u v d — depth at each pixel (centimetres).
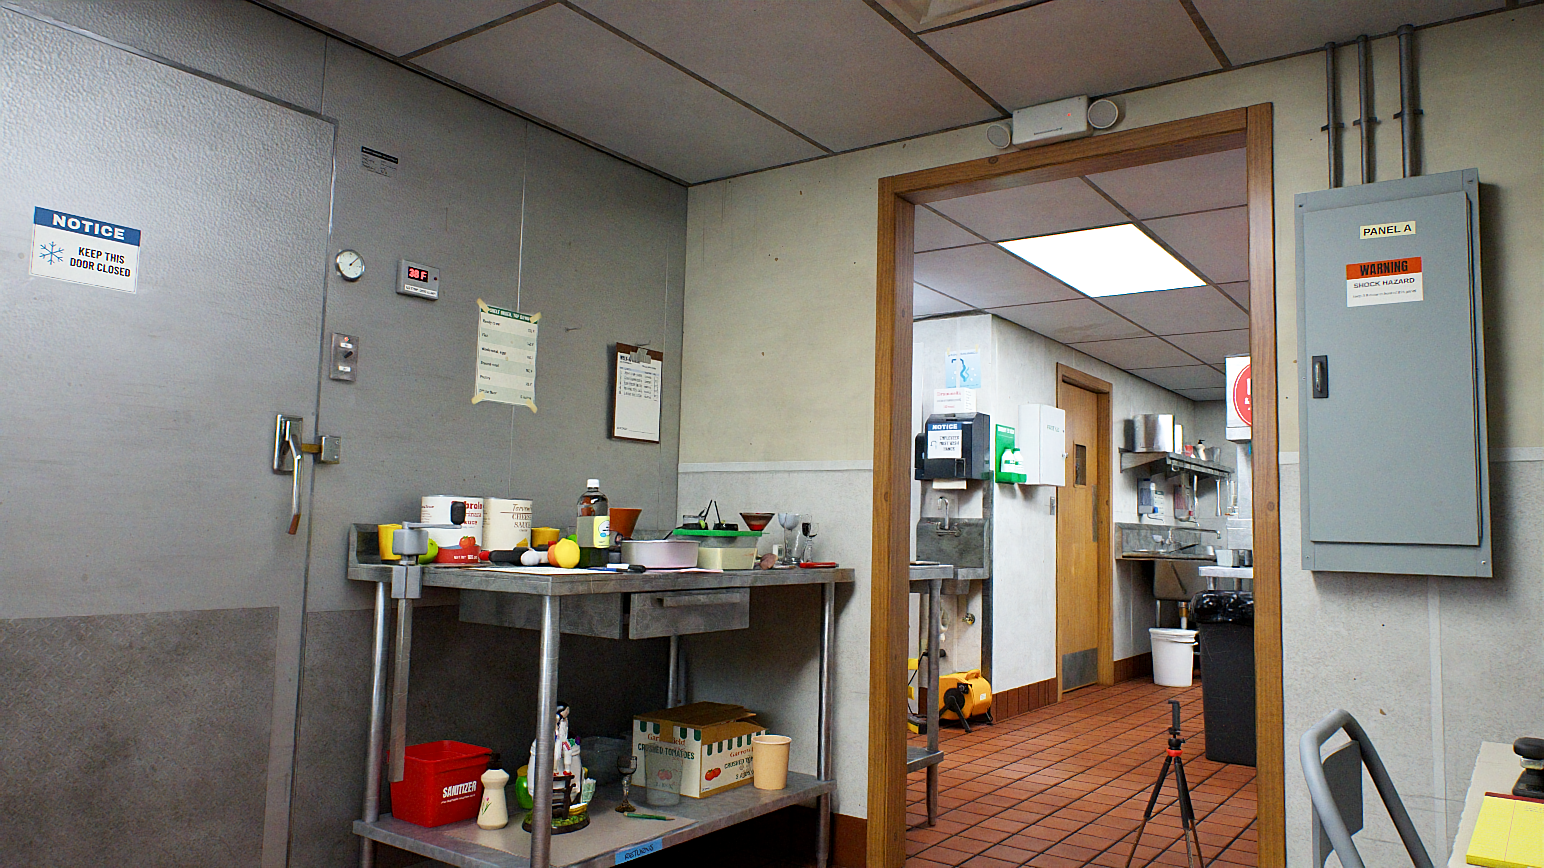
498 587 233.9
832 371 341.3
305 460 257.9
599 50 275.1
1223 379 810.2
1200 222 411.1
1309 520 247.5
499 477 310.0
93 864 217.2
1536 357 234.0
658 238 370.5
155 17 235.7
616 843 247.6
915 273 503.4
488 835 251.3
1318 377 244.6
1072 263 480.5
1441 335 234.5
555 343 329.6
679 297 378.7
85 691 217.1
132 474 225.9
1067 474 700.9
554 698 229.5
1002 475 588.5
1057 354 673.6
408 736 282.0
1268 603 259.7
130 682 224.1
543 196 327.5
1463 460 230.0
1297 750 254.2
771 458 352.2
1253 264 268.9
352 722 268.8
